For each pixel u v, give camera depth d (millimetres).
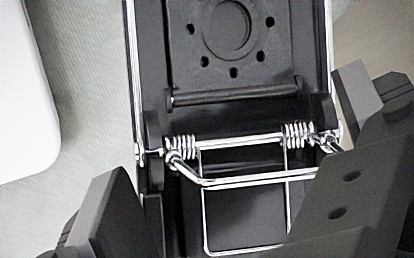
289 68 200
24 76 299
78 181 341
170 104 196
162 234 194
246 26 200
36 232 349
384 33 956
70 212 347
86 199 175
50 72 318
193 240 198
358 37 972
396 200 105
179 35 195
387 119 136
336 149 177
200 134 201
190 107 200
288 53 199
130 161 342
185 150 194
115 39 316
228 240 200
